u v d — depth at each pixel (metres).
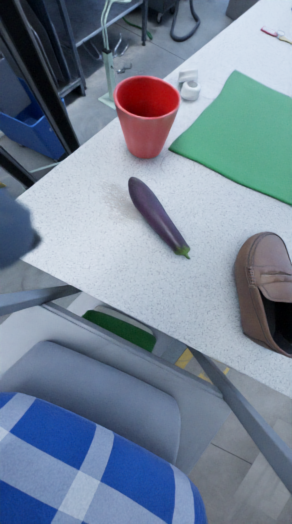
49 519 0.117
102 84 1.376
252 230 0.326
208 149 0.340
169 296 0.293
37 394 0.195
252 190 0.340
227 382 0.321
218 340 0.289
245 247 0.289
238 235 0.322
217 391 0.302
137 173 0.323
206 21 1.586
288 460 0.185
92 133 1.300
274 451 0.198
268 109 0.370
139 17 1.519
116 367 0.286
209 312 0.295
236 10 1.562
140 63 1.443
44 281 1.105
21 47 0.439
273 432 0.224
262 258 0.266
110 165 0.320
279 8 0.428
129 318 0.638
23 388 0.194
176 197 0.322
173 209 0.318
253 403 1.107
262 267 0.256
